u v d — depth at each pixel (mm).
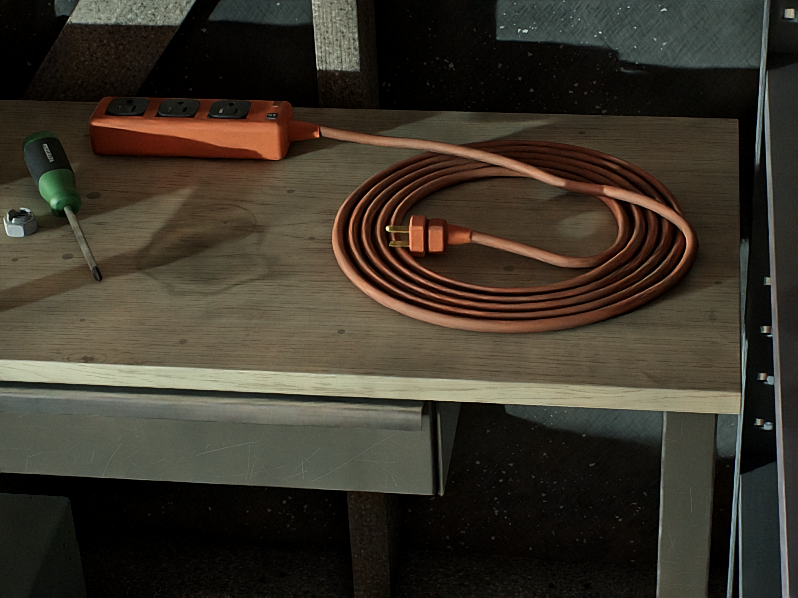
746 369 1746
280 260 1521
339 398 1405
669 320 1429
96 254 1540
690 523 1438
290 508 2132
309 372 1394
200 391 1420
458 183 1606
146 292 1491
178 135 1649
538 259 1496
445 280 1471
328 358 1407
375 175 1607
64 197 1574
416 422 1392
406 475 1450
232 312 1462
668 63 1782
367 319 1447
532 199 1582
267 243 1543
